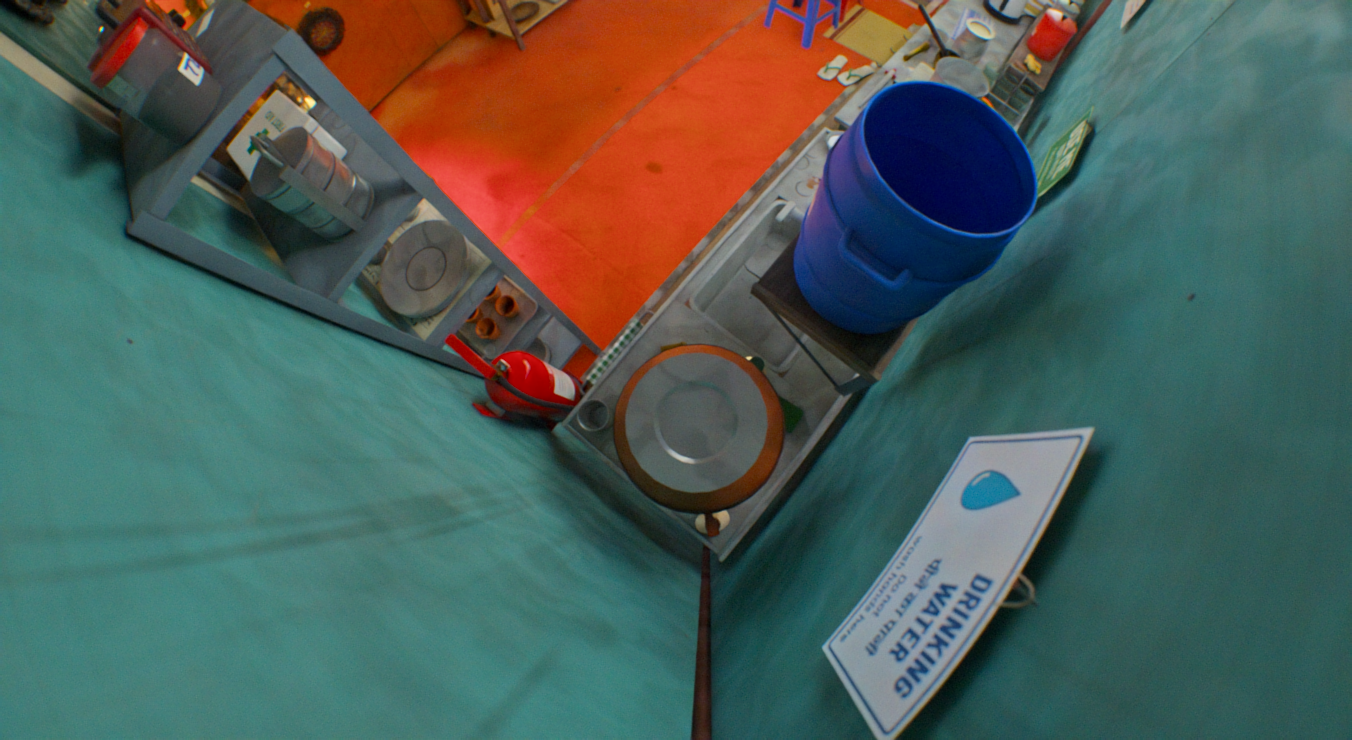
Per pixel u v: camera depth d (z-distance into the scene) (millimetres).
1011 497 261
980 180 574
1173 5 402
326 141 588
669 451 583
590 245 1934
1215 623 94
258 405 317
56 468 97
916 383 697
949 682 209
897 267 513
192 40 292
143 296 246
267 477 264
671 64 2160
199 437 224
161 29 212
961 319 691
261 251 580
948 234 433
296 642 178
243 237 550
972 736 164
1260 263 150
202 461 212
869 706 230
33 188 134
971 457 346
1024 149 452
